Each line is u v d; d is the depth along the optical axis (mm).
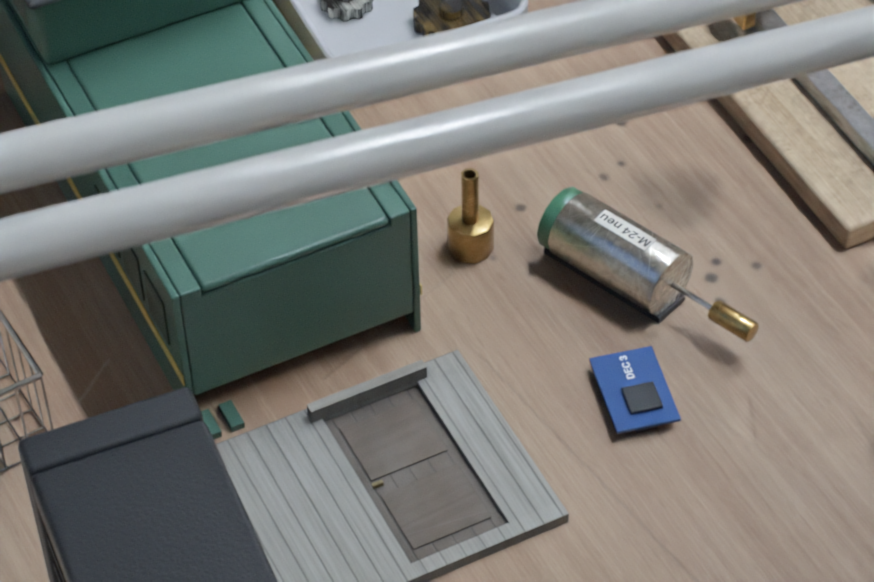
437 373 877
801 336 892
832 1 1001
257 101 334
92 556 627
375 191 855
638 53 999
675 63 352
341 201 852
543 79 989
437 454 853
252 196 321
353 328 878
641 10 362
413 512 836
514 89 986
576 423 866
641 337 893
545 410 870
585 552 827
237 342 853
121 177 862
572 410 870
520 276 915
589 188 946
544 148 962
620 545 829
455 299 908
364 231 844
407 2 1019
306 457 851
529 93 342
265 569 623
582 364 885
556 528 834
